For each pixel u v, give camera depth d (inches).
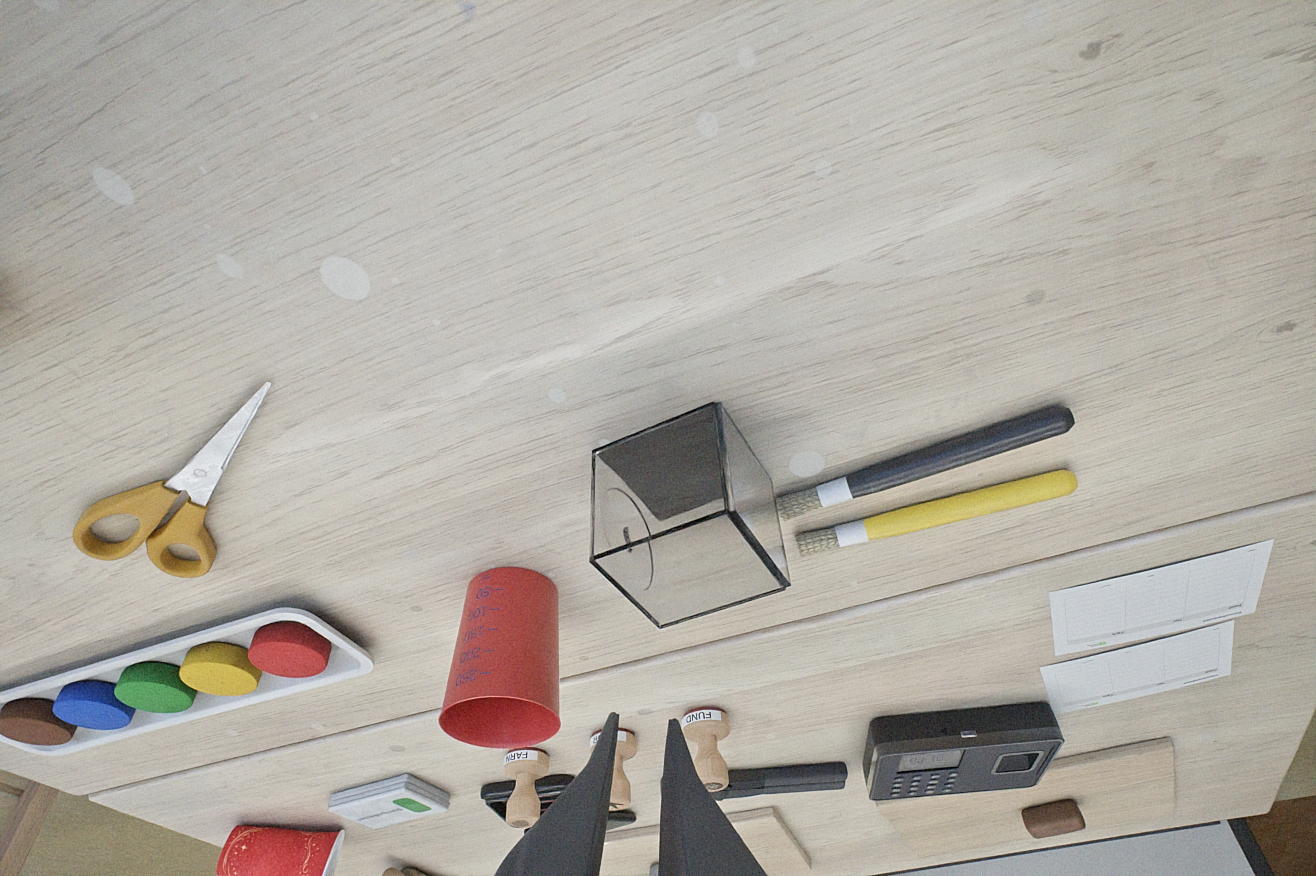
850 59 11.70
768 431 17.40
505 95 11.89
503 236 13.64
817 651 24.62
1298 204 13.78
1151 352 16.16
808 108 12.22
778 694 26.66
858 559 21.09
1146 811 35.69
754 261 14.21
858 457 18.14
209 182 12.69
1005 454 18.27
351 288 14.27
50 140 12.09
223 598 21.26
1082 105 12.34
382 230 13.45
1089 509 19.92
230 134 12.14
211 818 32.98
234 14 10.92
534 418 16.83
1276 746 31.89
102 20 10.92
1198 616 23.93
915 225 13.79
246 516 18.80
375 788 30.51
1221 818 38.32
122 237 13.34
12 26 10.93
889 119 12.39
